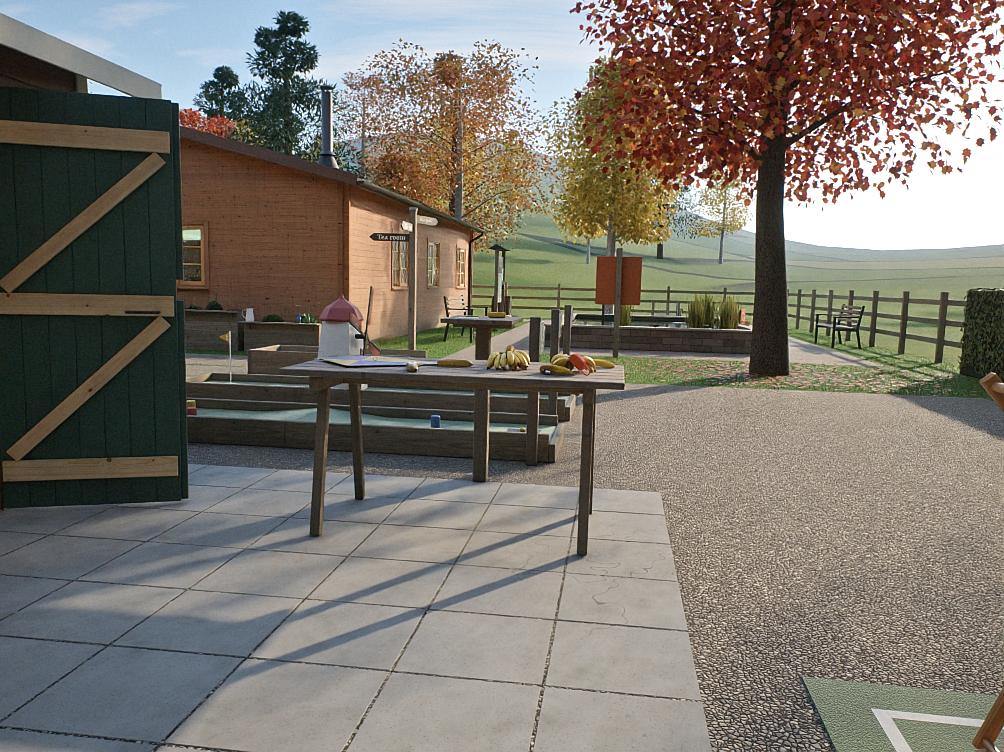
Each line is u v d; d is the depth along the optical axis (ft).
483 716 6.936
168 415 12.905
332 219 41.680
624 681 7.612
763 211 34.540
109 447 12.750
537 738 6.625
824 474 16.404
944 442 20.282
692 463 17.102
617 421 22.143
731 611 9.331
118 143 12.195
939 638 8.770
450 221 62.455
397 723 6.795
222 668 7.673
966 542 12.176
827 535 12.325
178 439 12.987
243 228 42.440
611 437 19.790
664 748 6.532
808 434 20.902
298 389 22.961
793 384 31.838
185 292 43.324
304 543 11.315
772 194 34.311
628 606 9.379
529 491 14.438
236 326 39.540
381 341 48.649
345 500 13.550
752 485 15.326
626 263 41.215
